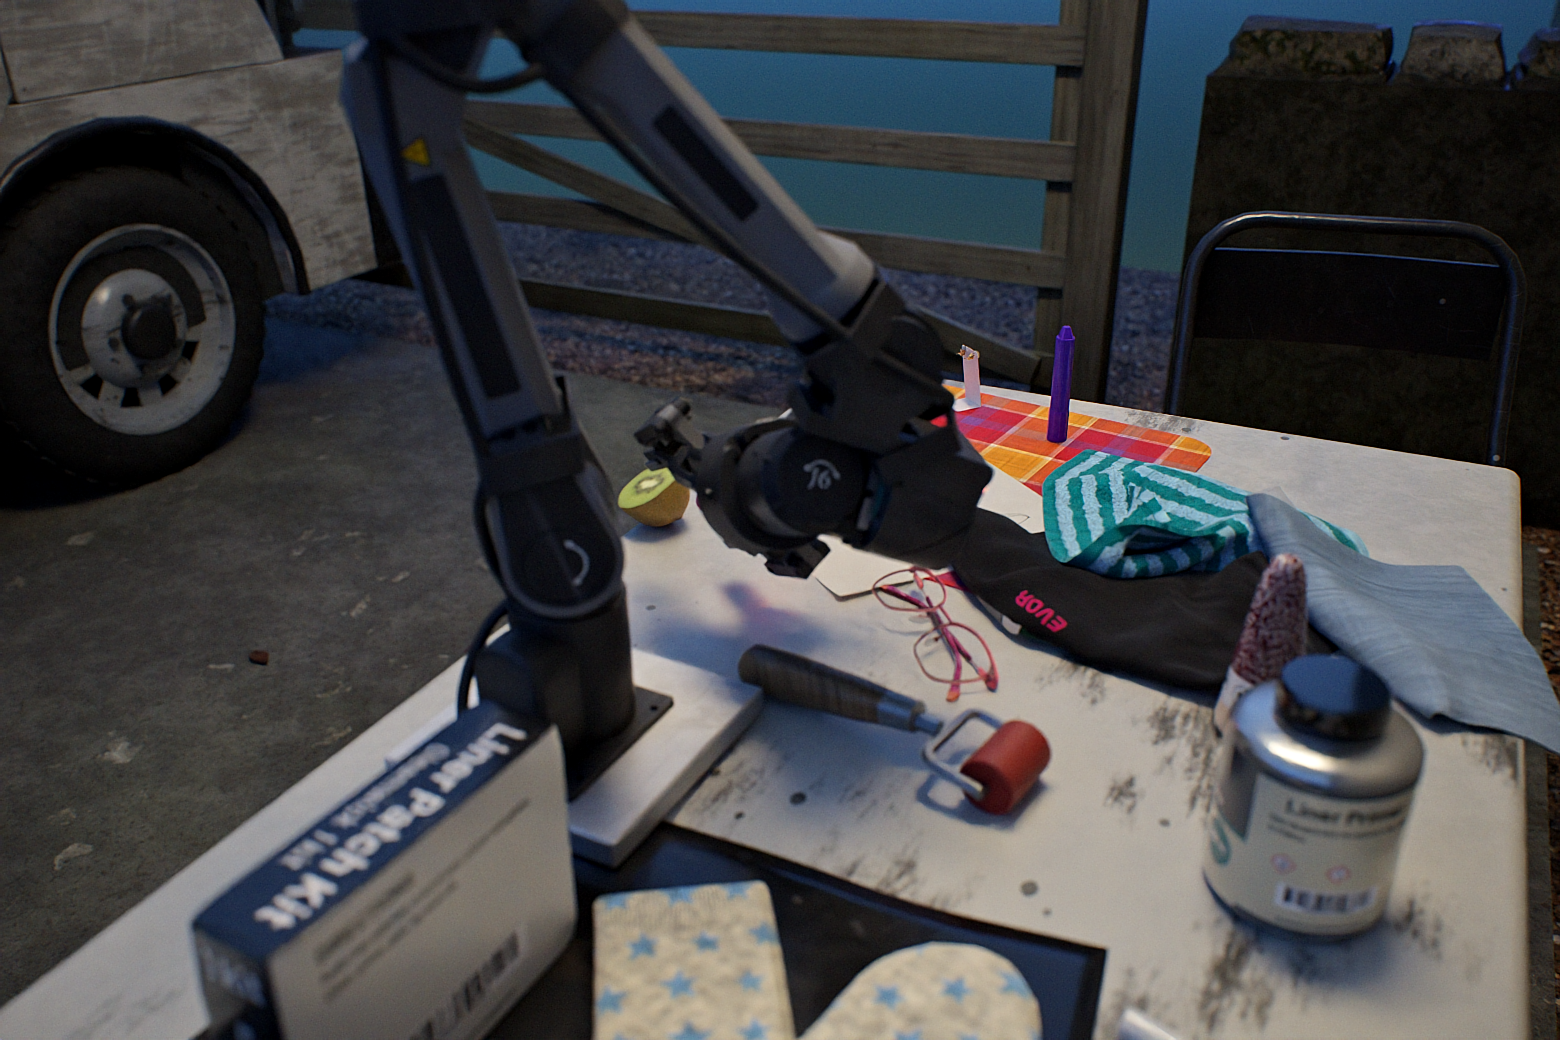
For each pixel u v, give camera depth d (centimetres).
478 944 52.2
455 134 54.0
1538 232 232.2
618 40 54.0
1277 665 68.8
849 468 66.9
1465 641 79.2
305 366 346.7
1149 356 344.7
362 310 390.9
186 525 262.2
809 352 62.9
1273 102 243.4
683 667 76.4
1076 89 268.6
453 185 55.3
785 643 82.0
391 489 276.3
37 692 208.8
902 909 60.7
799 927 59.8
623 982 55.4
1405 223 157.6
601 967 56.3
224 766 190.8
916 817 66.8
